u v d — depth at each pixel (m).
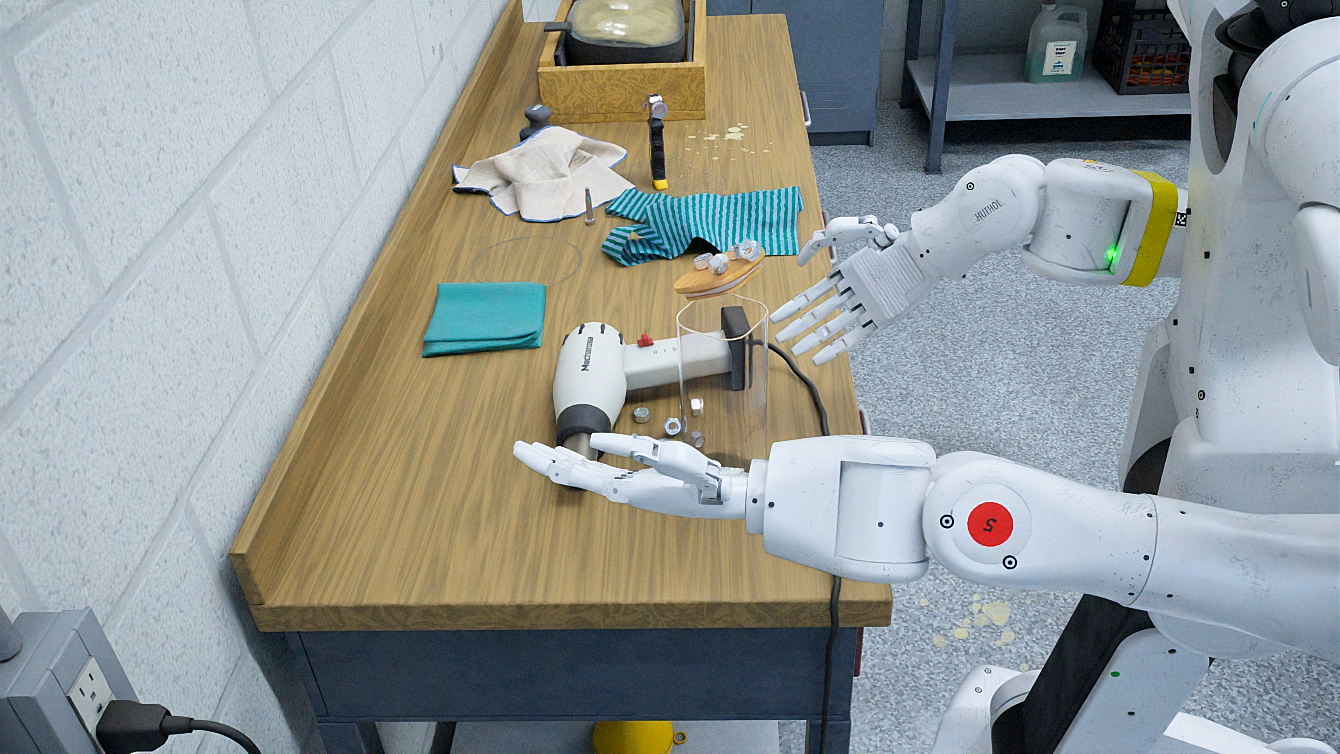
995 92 3.861
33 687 0.682
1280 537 0.717
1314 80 0.651
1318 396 0.842
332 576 1.069
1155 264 0.944
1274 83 0.682
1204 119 0.853
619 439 0.711
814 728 1.142
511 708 1.139
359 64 1.459
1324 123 0.620
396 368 1.362
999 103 3.776
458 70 2.014
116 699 0.763
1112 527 0.718
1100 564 0.717
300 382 1.235
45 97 0.777
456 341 1.387
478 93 2.007
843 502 0.746
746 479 0.767
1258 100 0.696
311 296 1.273
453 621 1.048
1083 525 0.714
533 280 1.528
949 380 2.781
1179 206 0.933
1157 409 1.025
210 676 1.008
